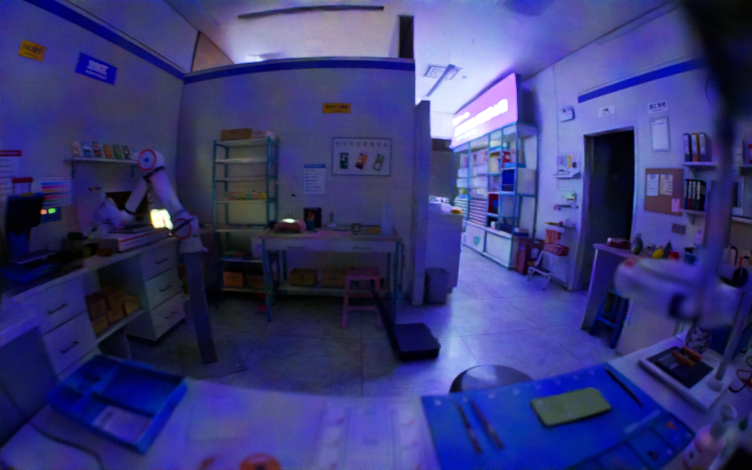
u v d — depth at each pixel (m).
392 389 1.524
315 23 2.741
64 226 1.175
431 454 0.312
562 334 2.046
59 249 1.128
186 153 2.637
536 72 3.520
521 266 3.859
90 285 1.437
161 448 0.250
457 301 2.911
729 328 0.299
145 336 1.611
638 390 0.339
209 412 0.348
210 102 2.553
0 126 0.476
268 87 2.570
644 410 0.284
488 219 5.050
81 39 0.911
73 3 0.654
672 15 0.946
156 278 1.681
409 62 2.590
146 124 2.008
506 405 0.393
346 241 2.205
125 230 1.472
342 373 1.670
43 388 0.229
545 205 3.739
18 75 0.488
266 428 0.344
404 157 2.770
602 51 2.082
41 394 0.218
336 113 2.661
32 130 0.755
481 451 0.301
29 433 0.125
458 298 2.996
